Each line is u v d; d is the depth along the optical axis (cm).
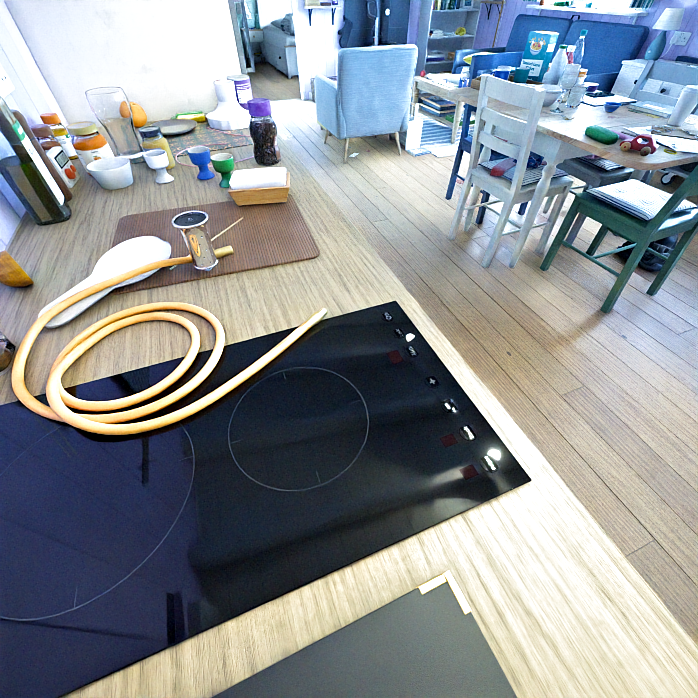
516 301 191.3
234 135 106.3
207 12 105.6
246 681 22.9
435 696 22.1
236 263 58.3
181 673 24.2
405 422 37.3
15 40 91.0
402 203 274.7
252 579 27.6
